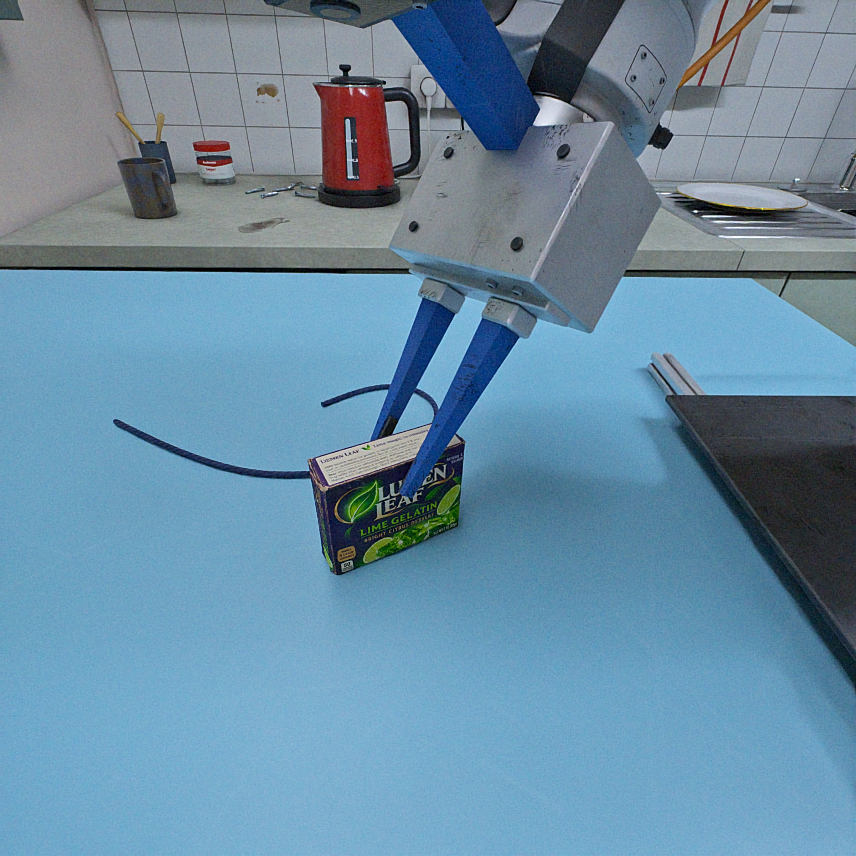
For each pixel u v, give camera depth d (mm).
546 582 298
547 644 266
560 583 298
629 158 219
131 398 446
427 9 190
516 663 258
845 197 1279
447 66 214
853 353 548
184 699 240
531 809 207
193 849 195
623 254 243
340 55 1170
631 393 471
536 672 254
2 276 675
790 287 926
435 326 290
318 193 1081
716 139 1313
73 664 252
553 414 440
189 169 1296
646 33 221
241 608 280
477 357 254
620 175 220
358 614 278
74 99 1057
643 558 314
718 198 1171
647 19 220
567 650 264
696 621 279
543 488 364
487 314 253
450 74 217
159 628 269
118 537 318
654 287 696
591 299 242
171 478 363
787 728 235
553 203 215
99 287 652
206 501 345
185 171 1296
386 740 227
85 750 221
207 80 1186
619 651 264
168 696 241
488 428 421
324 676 250
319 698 241
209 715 234
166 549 311
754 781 217
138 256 827
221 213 987
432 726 232
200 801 207
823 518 309
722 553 319
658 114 245
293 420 424
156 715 234
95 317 578
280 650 260
